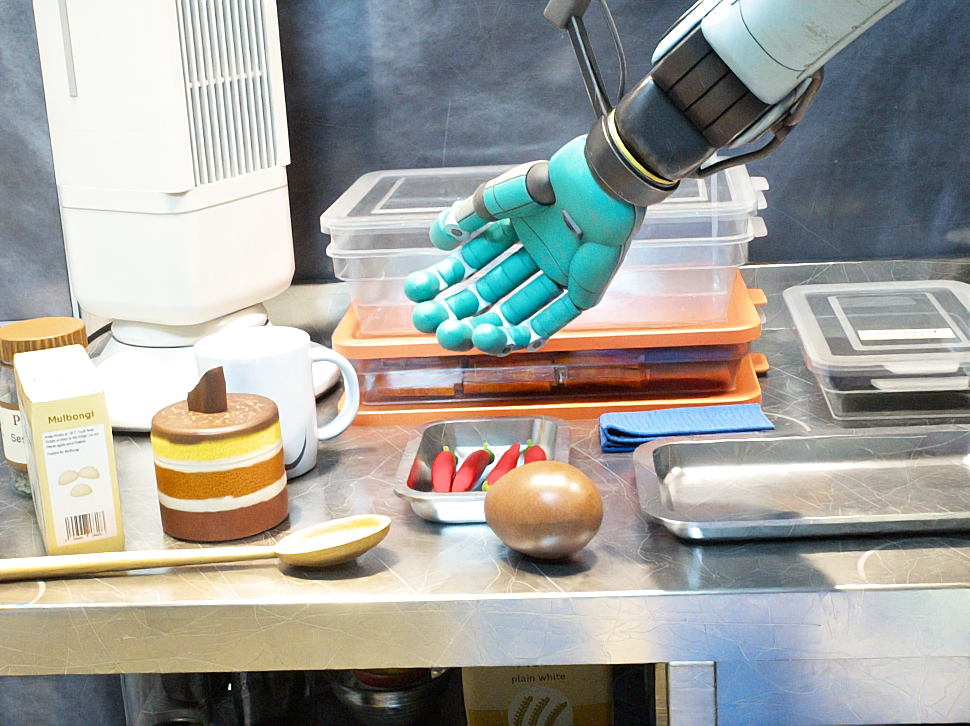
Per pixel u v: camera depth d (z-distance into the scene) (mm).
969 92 1412
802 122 1429
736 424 1167
